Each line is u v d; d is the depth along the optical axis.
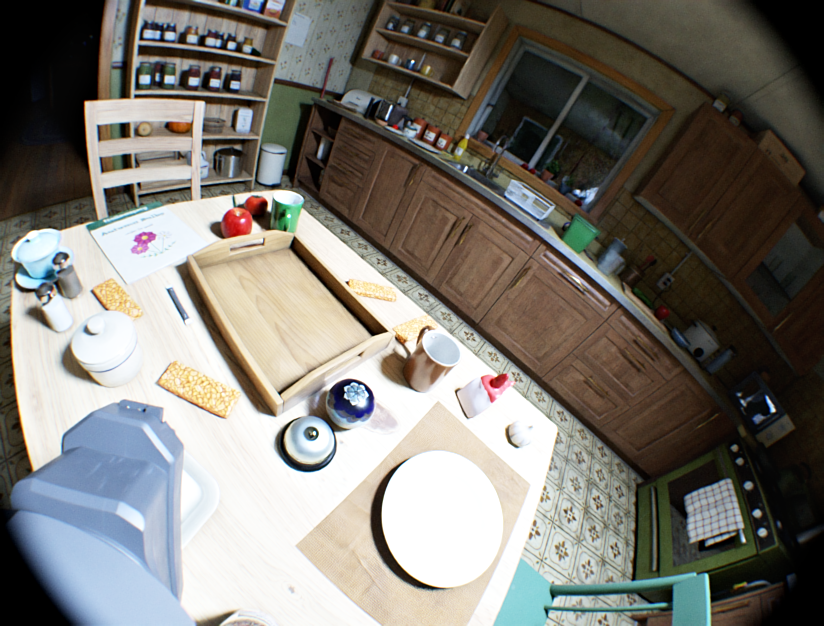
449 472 0.402
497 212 1.586
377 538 0.299
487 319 1.892
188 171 0.788
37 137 1.181
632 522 1.323
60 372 0.218
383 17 1.668
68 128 1.516
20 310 0.210
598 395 1.625
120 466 0.067
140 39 0.746
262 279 0.517
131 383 0.277
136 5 0.608
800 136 0.547
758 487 0.699
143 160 1.380
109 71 0.791
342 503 0.317
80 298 0.293
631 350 1.413
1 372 0.433
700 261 1.399
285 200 0.653
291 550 0.250
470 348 1.897
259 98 1.597
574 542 1.109
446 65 1.800
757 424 1.043
